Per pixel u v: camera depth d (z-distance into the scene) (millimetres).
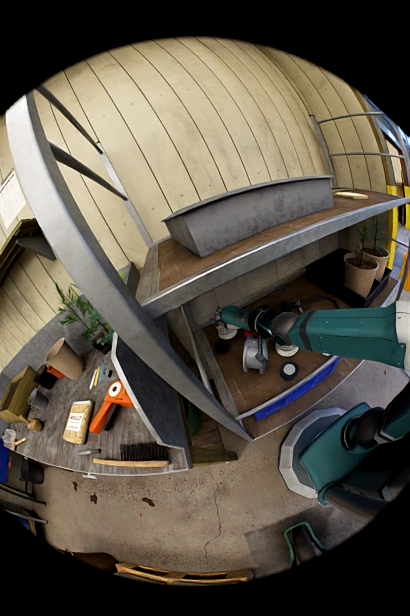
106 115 271
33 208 61
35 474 586
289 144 477
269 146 491
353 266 441
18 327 675
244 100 305
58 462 300
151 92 235
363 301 439
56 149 66
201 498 581
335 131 271
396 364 85
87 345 869
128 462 270
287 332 281
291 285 830
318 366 446
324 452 250
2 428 447
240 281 898
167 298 163
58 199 66
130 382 282
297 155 519
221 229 214
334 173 509
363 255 459
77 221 85
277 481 523
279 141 469
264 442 778
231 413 471
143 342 145
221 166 546
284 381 475
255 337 669
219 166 545
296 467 434
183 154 488
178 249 347
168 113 342
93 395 563
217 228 212
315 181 190
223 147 489
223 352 683
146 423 262
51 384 732
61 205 70
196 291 166
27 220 323
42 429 461
